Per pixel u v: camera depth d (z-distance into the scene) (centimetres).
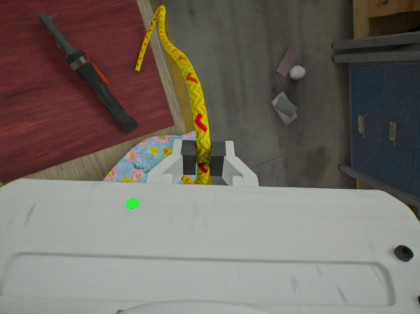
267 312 8.0
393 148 142.5
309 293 9.1
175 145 15.9
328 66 162.2
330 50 159.1
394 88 130.1
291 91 159.2
